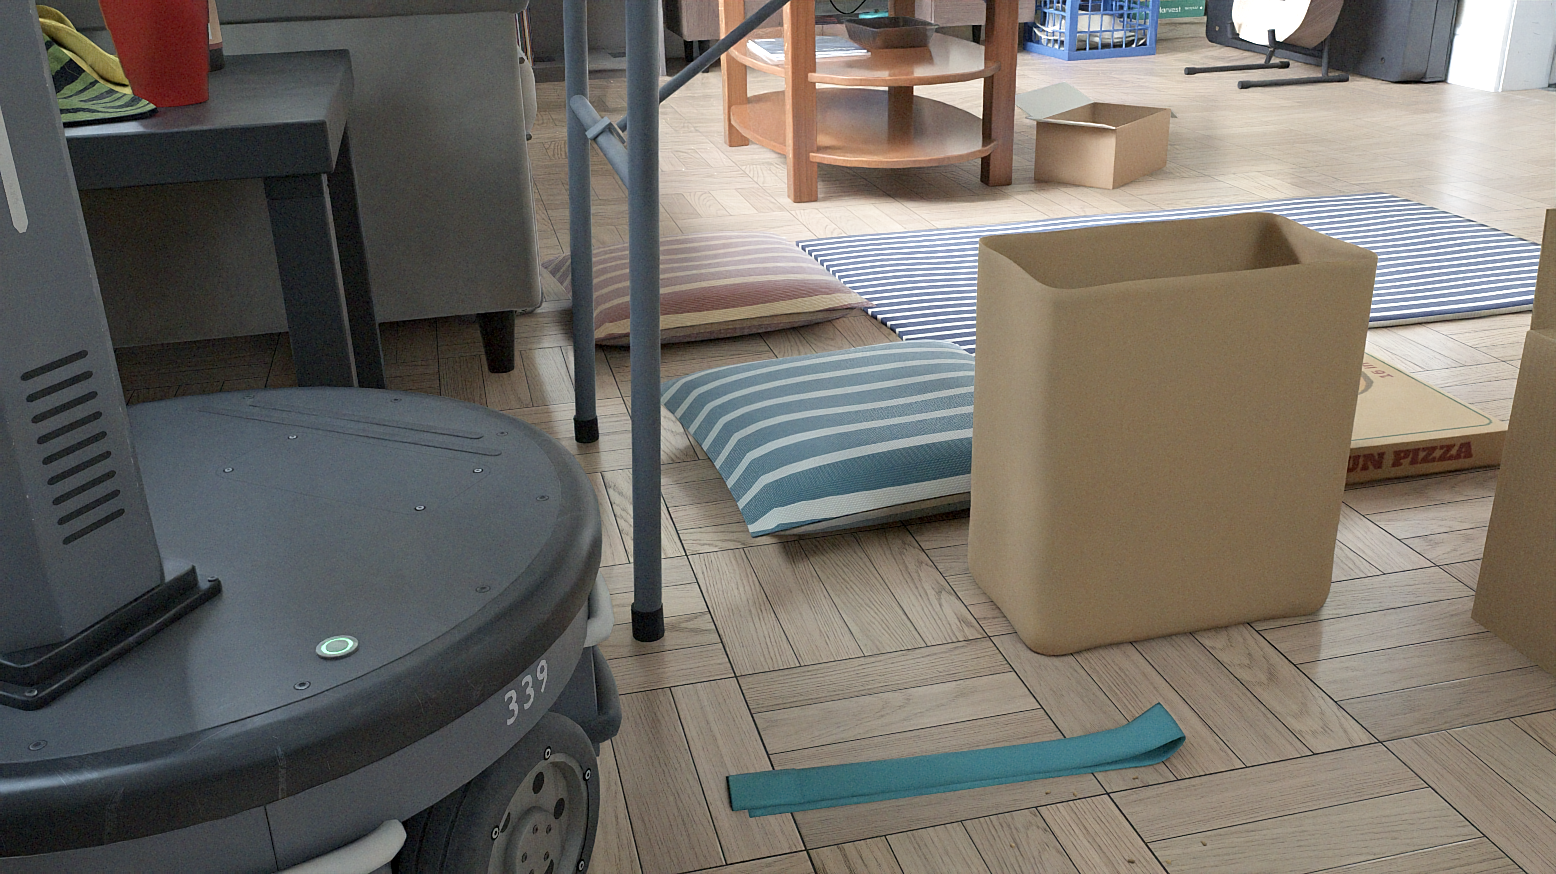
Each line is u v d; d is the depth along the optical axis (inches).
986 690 44.62
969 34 200.45
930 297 83.18
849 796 39.69
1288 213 100.04
